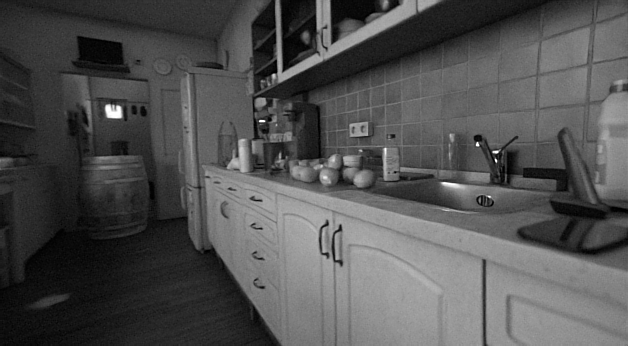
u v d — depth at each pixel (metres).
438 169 1.102
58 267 2.395
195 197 2.514
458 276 0.462
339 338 0.779
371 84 1.400
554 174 0.735
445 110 1.061
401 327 0.577
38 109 3.245
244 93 2.703
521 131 0.851
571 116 0.755
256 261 1.376
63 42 3.331
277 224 1.118
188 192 2.849
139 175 3.294
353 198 0.711
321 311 0.859
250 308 1.687
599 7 0.709
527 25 0.827
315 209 0.854
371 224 0.639
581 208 0.482
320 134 1.837
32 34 3.205
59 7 3.251
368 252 0.656
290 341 1.075
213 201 2.232
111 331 1.520
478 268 0.433
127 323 1.581
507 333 0.405
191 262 2.397
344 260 0.738
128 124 5.519
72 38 3.369
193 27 3.782
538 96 0.812
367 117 1.440
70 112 3.637
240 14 3.161
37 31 3.223
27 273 2.313
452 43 1.023
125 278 2.133
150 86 3.744
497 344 0.417
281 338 1.151
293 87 1.804
